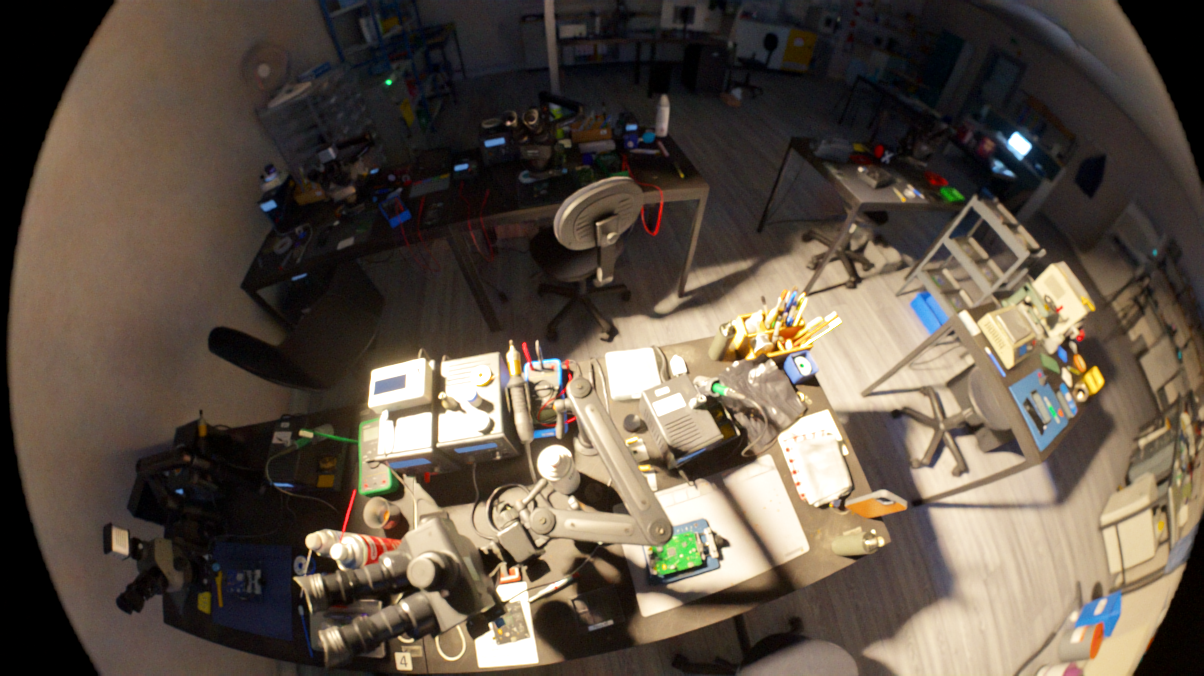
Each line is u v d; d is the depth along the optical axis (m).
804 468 0.724
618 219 1.186
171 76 0.539
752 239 2.303
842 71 5.405
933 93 4.468
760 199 2.587
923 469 1.422
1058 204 3.038
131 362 0.571
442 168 1.453
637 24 4.146
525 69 4.633
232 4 0.715
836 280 2.116
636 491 0.466
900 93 2.832
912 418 1.578
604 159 1.396
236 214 1.155
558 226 1.119
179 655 0.380
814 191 2.718
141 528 0.469
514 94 3.922
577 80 4.198
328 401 1.600
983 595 1.027
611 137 1.607
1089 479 1.209
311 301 1.352
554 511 0.479
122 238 0.507
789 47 4.496
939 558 1.175
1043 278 0.978
